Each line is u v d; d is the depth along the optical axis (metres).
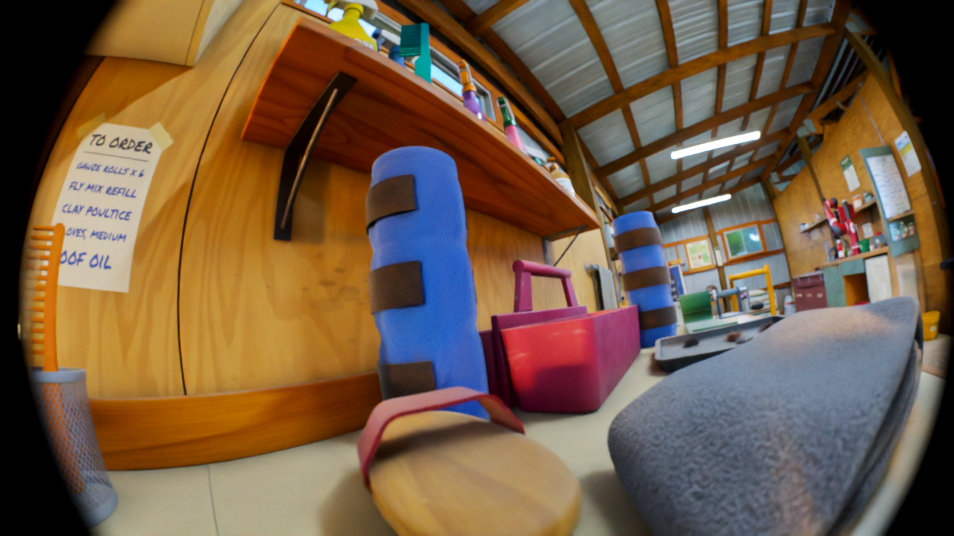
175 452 0.123
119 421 0.078
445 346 0.268
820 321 0.103
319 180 0.341
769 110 2.039
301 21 0.137
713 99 2.000
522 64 1.546
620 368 0.371
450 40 1.105
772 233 4.056
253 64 0.239
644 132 2.602
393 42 0.382
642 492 0.095
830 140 1.367
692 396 0.117
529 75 1.654
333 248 0.349
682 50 1.420
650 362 0.445
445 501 0.087
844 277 1.437
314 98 0.230
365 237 0.396
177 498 0.079
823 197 1.977
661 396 0.140
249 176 0.255
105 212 0.091
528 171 0.488
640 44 1.416
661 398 0.138
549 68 1.650
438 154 0.310
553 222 0.789
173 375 0.154
